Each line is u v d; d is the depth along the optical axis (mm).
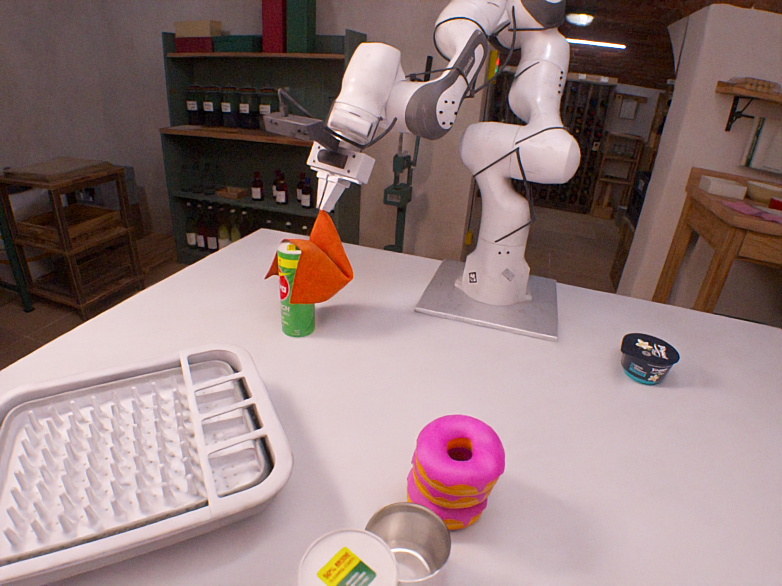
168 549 444
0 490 438
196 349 653
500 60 4515
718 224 1668
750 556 459
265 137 2293
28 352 1903
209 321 868
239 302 946
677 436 648
